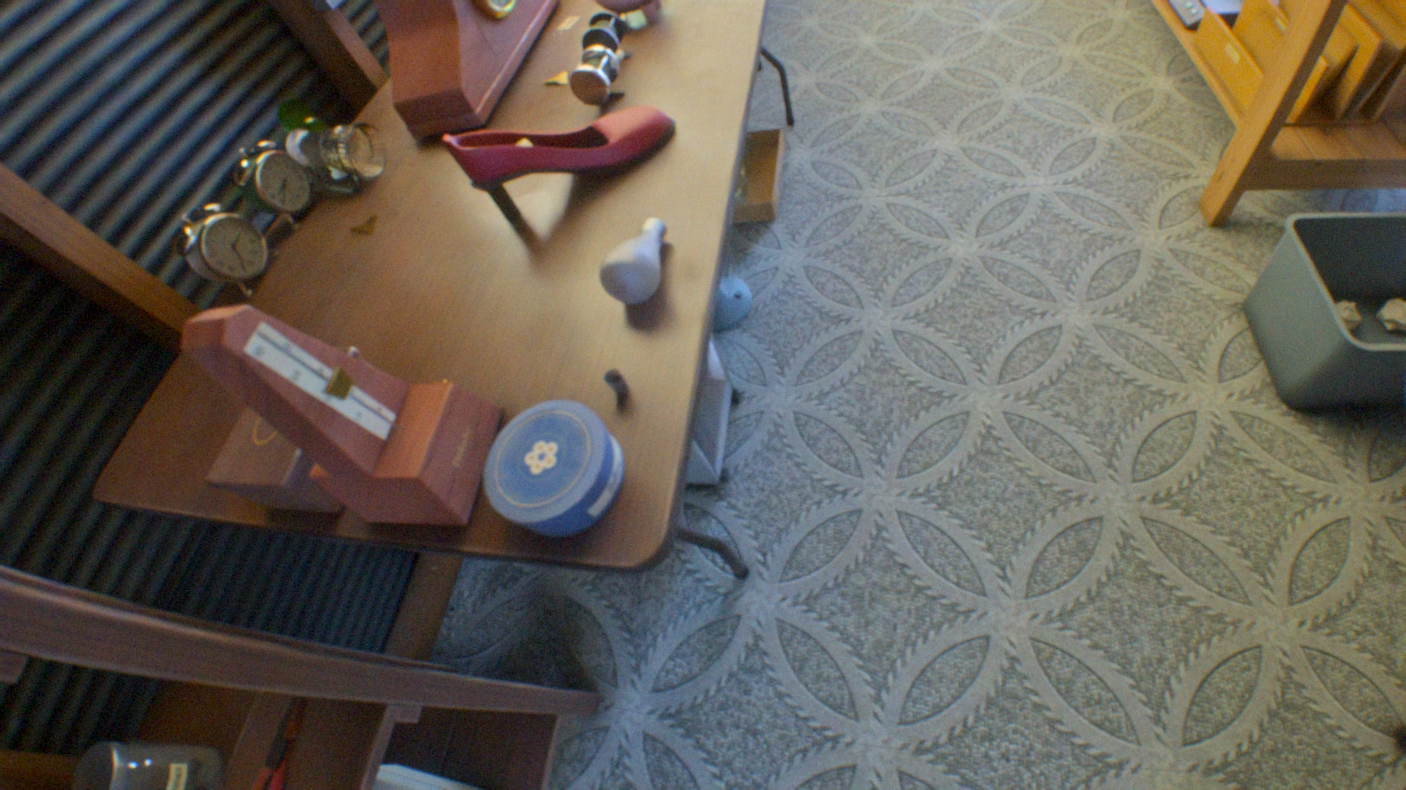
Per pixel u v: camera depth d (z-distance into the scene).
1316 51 0.894
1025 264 1.351
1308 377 0.939
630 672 1.058
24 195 0.546
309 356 0.364
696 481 1.195
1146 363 1.141
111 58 0.687
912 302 1.369
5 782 0.489
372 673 0.557
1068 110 1.613
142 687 0.719
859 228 1.544
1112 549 0.972
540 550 0.428
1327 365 0.890
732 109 0.692
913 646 0.970
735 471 1.237
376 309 0.644
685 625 1.083
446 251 0.672
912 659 0.959
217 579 0.837
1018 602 0.966
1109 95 1.610
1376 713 0.726
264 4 0.899
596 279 0.579
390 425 0.430
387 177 0.817
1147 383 1.118
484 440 0.478
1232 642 0.844
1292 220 0.966
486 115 0.817
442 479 0.425
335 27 0.946
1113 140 1.507
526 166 0.615
